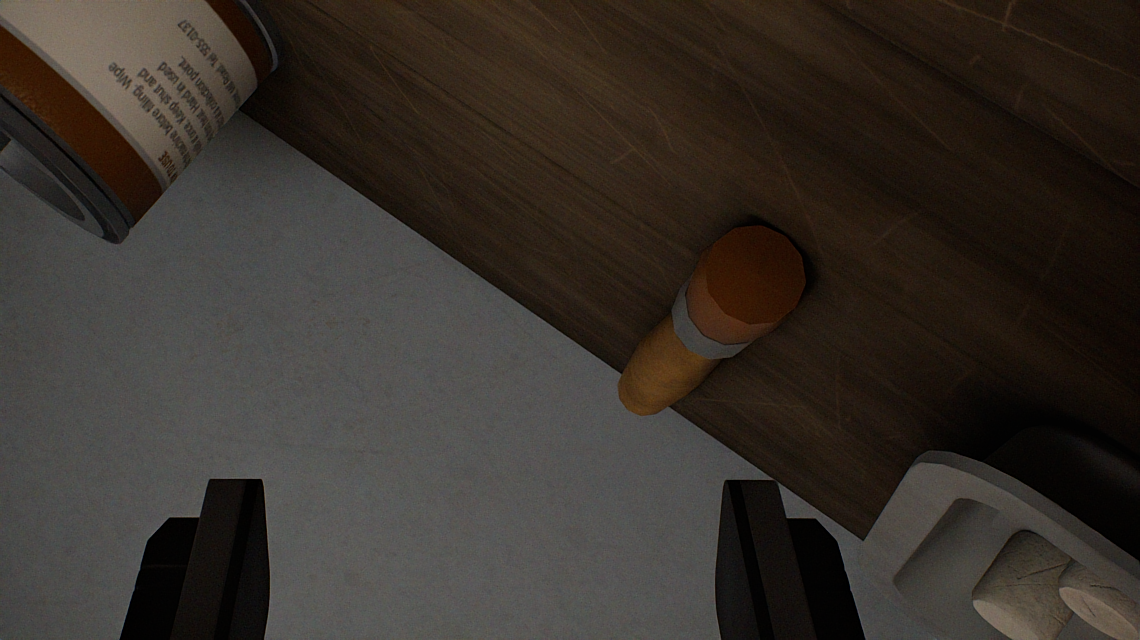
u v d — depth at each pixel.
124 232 0.545
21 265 0.663
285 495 0.619
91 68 0.507
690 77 0.372
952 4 0.282
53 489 0.629
